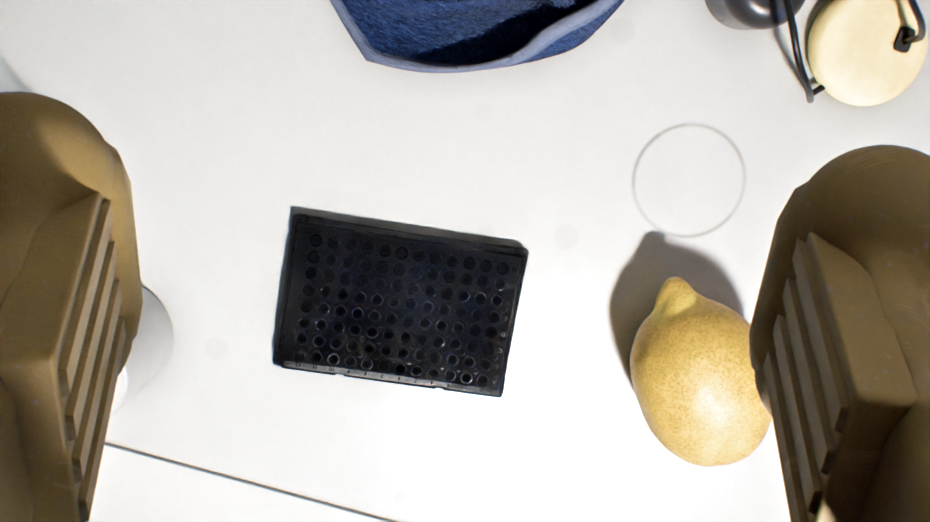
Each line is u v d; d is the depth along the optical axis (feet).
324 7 1.924
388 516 2.121
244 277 2.006
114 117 1.931
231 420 2.056
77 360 0.332
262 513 2.097
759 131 2.031
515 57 1.870
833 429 0.341
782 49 2.004
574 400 2.104
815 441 0.351
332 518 2.111
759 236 2.070
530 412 2.102
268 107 1.950
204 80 1.931
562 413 2.107
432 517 2.127
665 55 1.989
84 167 0.381
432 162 1.992
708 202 2.049
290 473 2.086
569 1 1.893
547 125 1.996
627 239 2.050
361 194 1.993
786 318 0.421
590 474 2.137
